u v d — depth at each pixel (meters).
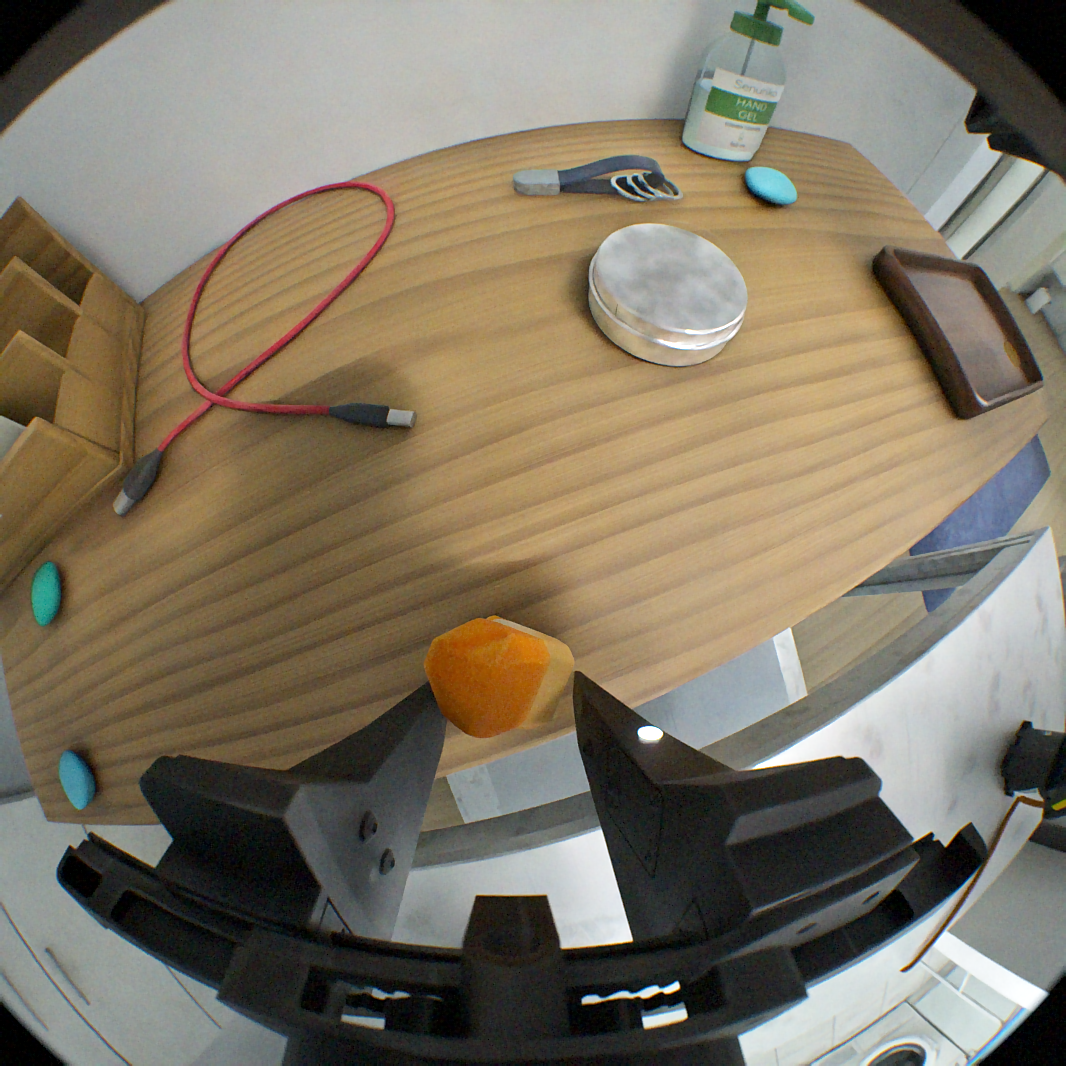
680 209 0.189
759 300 0.176
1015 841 0.137
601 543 0.158
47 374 0.113
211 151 0.134
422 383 0.172
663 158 0.199
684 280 0.147
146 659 0.156
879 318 0.175
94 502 0.172
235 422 0.174
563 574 0.157
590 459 0.164
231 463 0.170
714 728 0.669
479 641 0.091
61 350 0.135
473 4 0.101
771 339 0.172
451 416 0.169
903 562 0.422
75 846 0.408
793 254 0.183
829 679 0.902
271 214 0.205
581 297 0.177
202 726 0.150
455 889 0.177
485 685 0.084
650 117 0.214
